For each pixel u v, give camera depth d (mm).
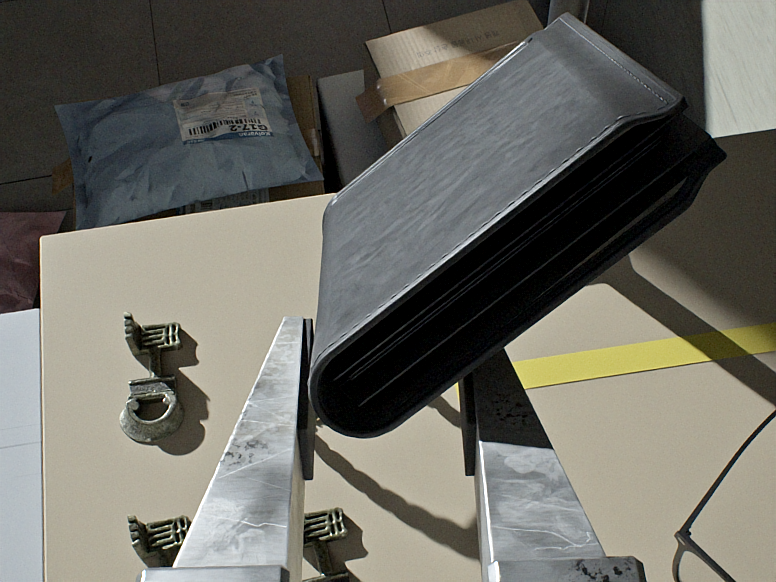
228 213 721
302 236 711
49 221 1799
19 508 631
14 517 629
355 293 251
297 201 724
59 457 642
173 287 695
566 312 678
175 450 642
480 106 303
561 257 242
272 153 1537
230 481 224
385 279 244
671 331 670
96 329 682
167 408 651
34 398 664
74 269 704
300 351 251
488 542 213
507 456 226
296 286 693
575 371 659
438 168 284
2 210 1841
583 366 660
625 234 229
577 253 238
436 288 240
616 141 233
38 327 688
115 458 641
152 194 1513
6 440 652
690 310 676
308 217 718
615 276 690
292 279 695
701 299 680
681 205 223
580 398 650
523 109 273
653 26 1587
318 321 258
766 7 1234
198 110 1570
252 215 720
